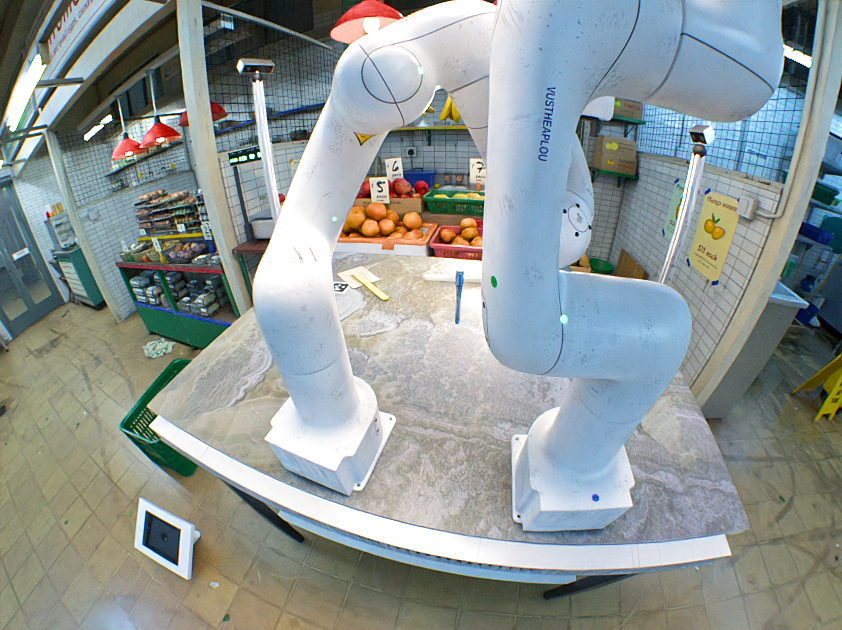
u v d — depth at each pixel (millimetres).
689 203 393
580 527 250
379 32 151
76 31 631
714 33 61
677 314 157
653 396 178
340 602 696
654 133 1735
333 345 273
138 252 1583
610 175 2044
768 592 375
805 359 1331
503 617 638
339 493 318
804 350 1421
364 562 835
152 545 674
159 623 470
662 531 225
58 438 1005
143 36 1901
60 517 638
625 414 193
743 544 575
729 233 886
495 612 657
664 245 1479
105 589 486
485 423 408
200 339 1784
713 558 175
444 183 2449
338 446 301
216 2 1680
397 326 624
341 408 310
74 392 1364
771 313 775
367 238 1101
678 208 1301
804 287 1646
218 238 1221
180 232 1666
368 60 152
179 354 1848
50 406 1194
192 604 574
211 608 584
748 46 57
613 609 576
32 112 994
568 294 172
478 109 207
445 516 292
